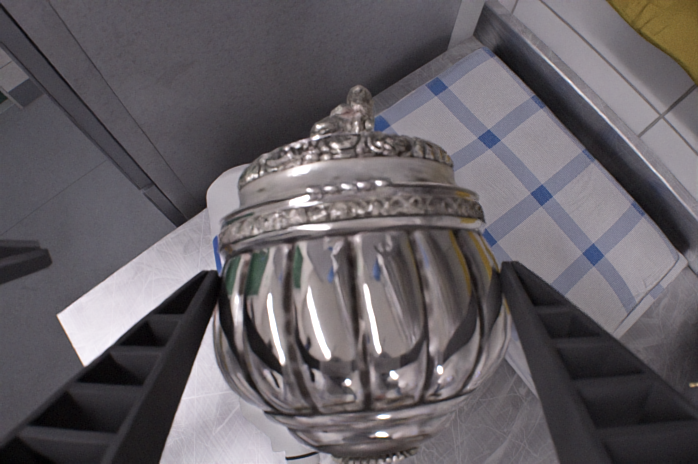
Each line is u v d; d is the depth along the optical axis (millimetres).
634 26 311
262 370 109
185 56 354
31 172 1479
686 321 460
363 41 503
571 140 494
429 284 110
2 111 1552
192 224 485
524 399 436
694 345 452
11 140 1517
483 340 114
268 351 108
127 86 339
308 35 434
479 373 115
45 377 1275
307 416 113
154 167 444
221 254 133
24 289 1355
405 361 104
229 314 118
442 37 615
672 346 452
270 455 417
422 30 565
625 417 85
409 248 112
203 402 431
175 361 99
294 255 113
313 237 113
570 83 479
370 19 476
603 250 456
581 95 476
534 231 461
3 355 1290
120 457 73
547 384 90
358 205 112
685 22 276
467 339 109
